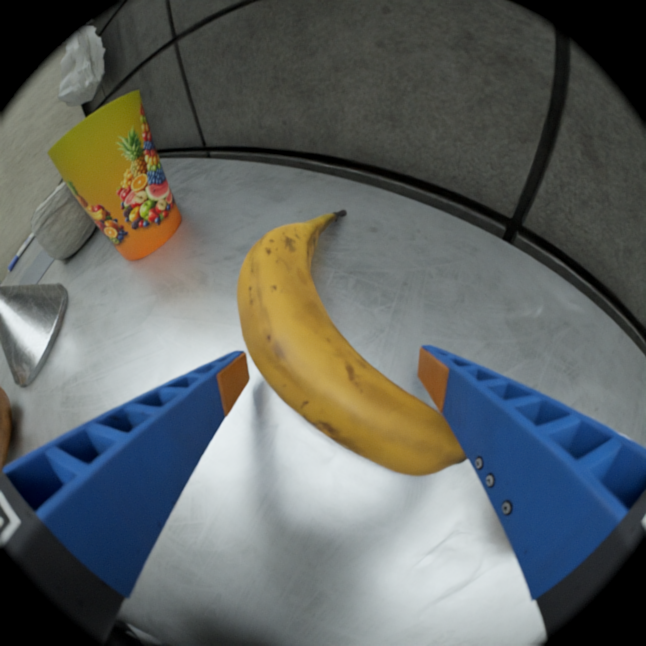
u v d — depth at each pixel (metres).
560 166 0.092
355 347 0.118
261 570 0.070
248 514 0.084
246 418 0.105
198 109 0.229
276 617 0.056
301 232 0.125
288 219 0.172
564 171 0.092
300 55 0.128
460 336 0.116
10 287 0.101
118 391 0.114
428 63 0.094
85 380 0.119
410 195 0.202
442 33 0.065
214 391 0.073
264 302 0.092
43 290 0.138
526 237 0.160
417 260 0.143
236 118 0.223
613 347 0.098
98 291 0.159
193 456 0.056
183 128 0.273
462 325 0.119
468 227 0.158
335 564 0.071
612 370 0.090
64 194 0.150
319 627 0.053
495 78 0.075
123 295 0.152
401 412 0.076
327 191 0.188
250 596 0.062
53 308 0.142
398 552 0.071
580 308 0.117
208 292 0.143
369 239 0.155
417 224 0.161
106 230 0.138
